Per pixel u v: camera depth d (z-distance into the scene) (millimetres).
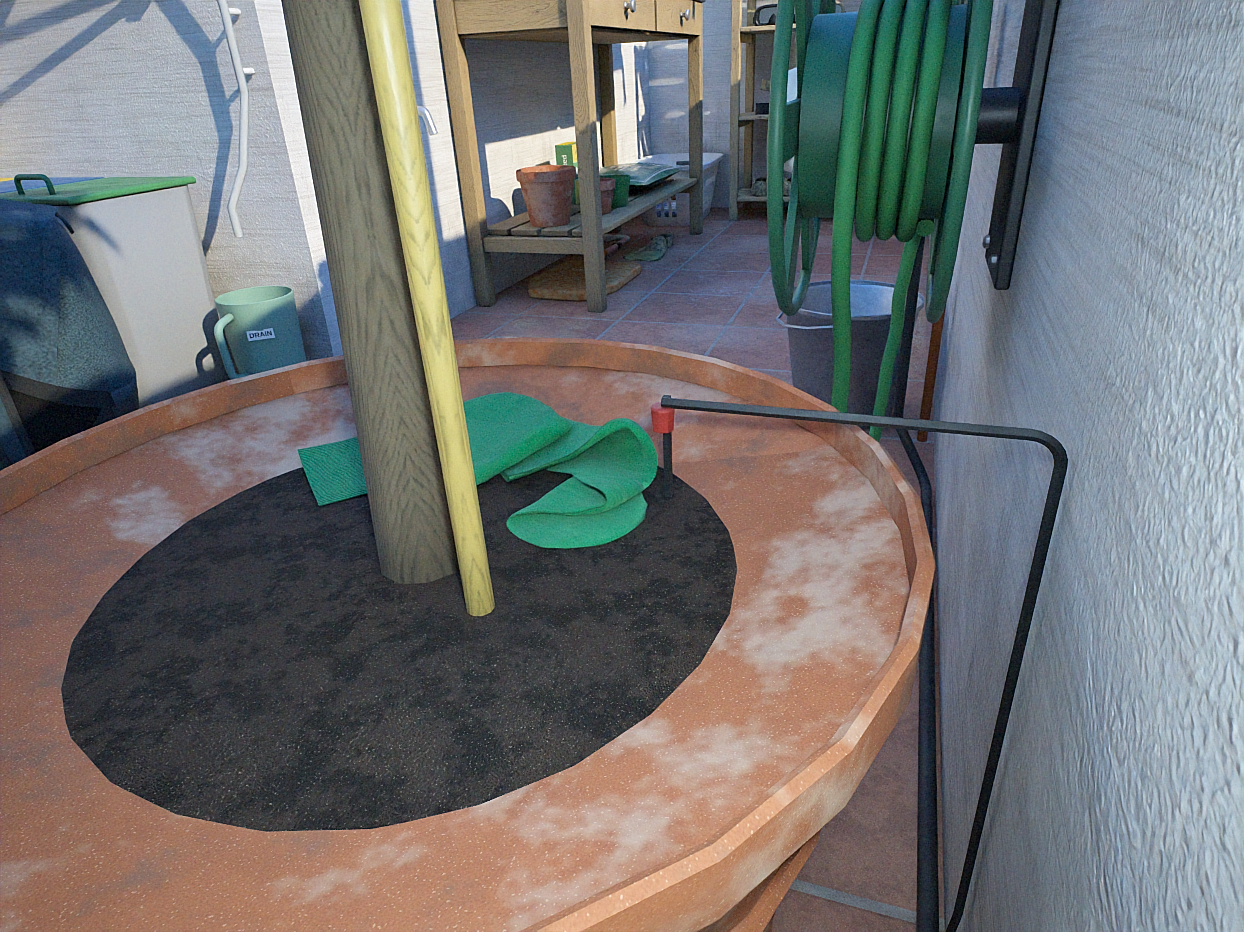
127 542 439
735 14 3023
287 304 1606
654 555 407
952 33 580
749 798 248
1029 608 396
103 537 437
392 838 261
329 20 293
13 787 281
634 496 461
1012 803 413
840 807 243
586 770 283
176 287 1582
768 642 332
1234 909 174
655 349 576
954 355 1123
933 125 578
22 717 317
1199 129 250
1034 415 472
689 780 263
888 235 667
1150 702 237
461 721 308
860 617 328
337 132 309
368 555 419
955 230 545
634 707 312
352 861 251
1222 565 199
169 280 1565
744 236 3067
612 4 2015
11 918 227
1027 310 540
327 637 358
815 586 359
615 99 3211
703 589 380
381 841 260
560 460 486
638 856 234
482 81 2225
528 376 607
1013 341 587
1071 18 497
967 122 503
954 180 524
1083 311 378
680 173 3193
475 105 2204
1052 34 557
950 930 516
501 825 260
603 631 354
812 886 637
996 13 1062
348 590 390
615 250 2935
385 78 265
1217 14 246
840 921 610
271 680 334
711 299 2259
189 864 251
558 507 440
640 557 406
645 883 197
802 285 784
